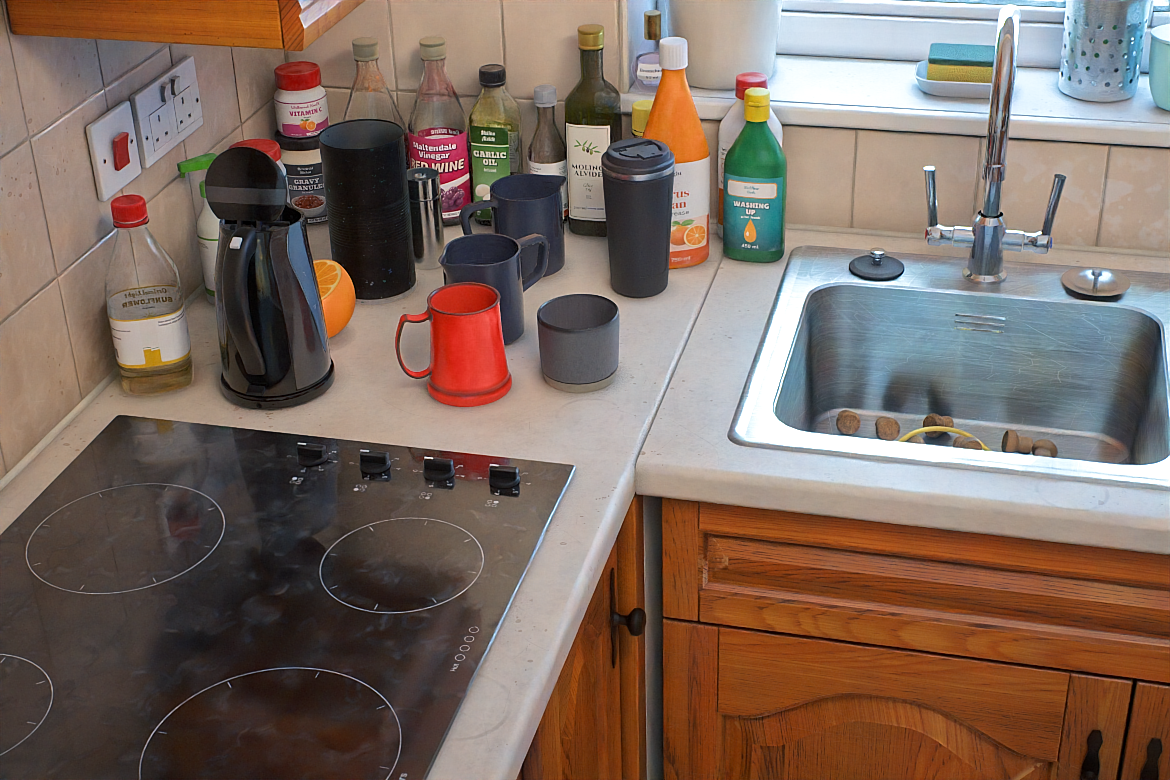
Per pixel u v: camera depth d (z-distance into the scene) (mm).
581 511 1612
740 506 1701
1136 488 1620
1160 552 1585
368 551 1552
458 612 1467
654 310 1984
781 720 1833
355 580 1513
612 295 2022
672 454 1699
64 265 1758
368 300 2016
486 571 1519
